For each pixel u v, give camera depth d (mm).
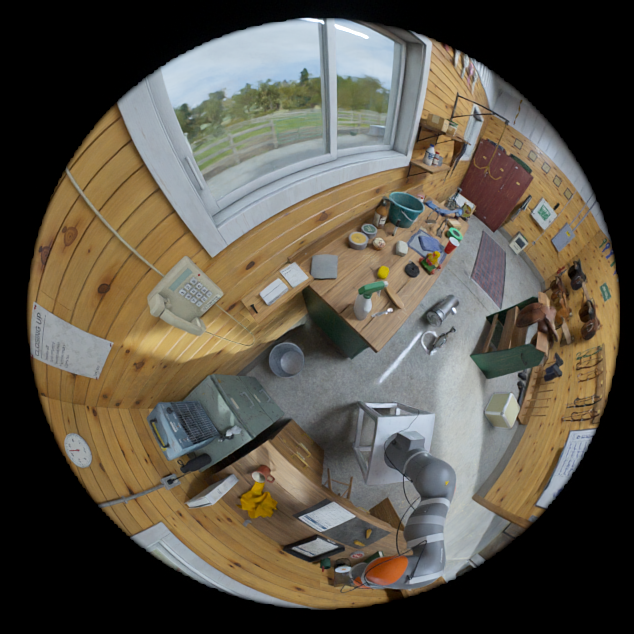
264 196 463
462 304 1729
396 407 1252
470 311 1689
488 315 1591
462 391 1346
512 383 1249
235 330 906
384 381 1470
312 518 473
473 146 1103
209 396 778
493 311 1670
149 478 223
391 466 636
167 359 583
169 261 363
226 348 954
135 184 132
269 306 744
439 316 1432
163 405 471
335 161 566
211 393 786
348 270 861
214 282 574
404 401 1382
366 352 1582
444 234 983
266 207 489
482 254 2071
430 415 748
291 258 796
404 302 785
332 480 998
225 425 718
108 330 250
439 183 1453
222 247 480
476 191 2066
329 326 1222
